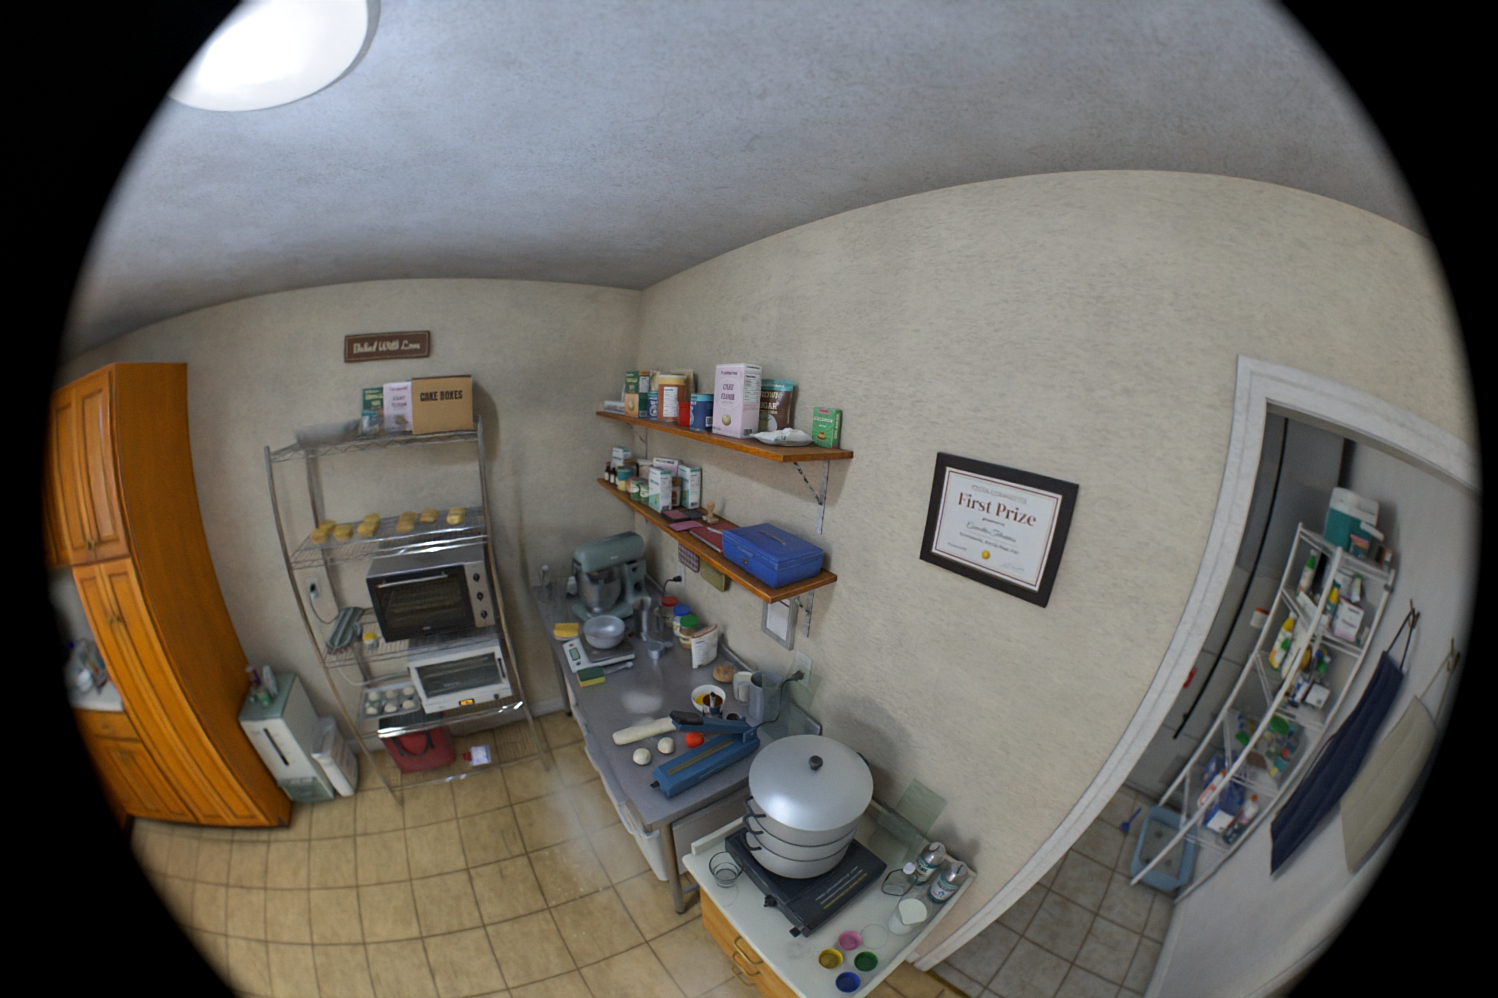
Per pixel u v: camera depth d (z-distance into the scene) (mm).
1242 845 518
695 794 950
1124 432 529
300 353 989
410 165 486
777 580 998
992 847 734
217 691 607
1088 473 590
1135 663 523
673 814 883
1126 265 462
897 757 984
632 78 409
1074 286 549
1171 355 438
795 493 1209
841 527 1082
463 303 1438
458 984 537
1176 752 1307
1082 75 245
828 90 442
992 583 742
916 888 765
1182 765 1255
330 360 1101
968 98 389
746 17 290
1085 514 601
